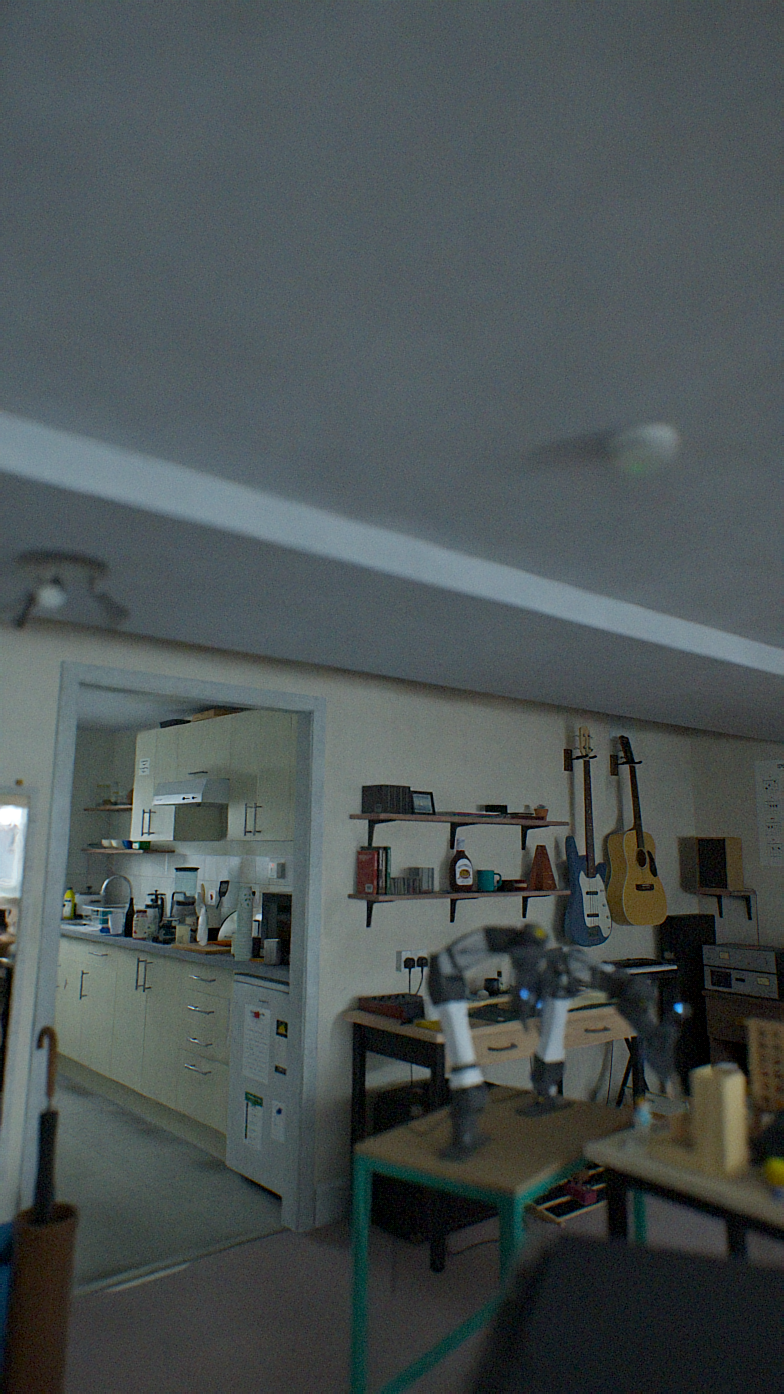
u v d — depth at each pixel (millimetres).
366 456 1648
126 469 1645
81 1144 4427
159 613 2428
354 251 1088
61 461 1569
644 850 4878
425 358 1319
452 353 1305
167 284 1157
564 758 4781
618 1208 2096
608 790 5002
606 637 2638
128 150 940
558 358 1315
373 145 927
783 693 3531
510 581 2294
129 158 951
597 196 995
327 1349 2663
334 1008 3668
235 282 1150
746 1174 1973
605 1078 4696
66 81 861
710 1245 3398
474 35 805
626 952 4934
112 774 6986
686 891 5368
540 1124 2444
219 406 1470
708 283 1143
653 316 1213
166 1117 4662
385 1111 3505
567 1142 2300
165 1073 4592
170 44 819
